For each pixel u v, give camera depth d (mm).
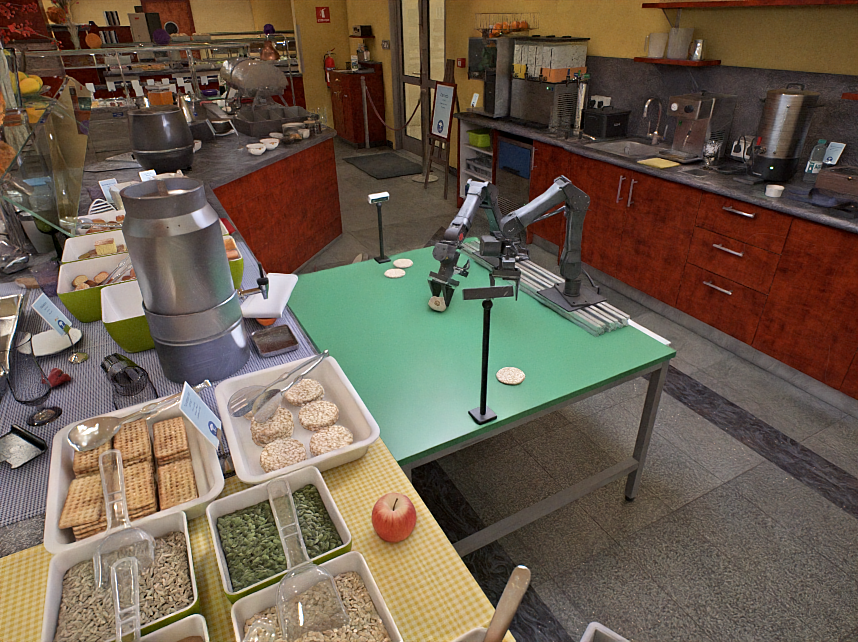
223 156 3576
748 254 2777
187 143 3145
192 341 1285
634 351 1804
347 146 8081
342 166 7010
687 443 2431
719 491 2186
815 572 1864
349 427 1191
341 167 6964
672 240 3171
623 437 2473
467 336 1905
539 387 1639
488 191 2056
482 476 2278
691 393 2748
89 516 925
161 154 3061
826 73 2824
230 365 1368
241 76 5031
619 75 3998
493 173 4726
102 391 1329
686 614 1742
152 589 781
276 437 1128
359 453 1093
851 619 1717
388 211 5372
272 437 1124
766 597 1787
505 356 1790
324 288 2258
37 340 1514
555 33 4478
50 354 1479
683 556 1928
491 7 5125
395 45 7153
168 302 1235
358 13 7795
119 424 1101
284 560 828
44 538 882
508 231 1875
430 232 4836
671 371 2919
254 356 1457
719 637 1676
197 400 1046
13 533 964
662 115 3759
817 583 1828
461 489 2217
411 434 1465
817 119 2914
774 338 2763
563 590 1822
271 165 3596
